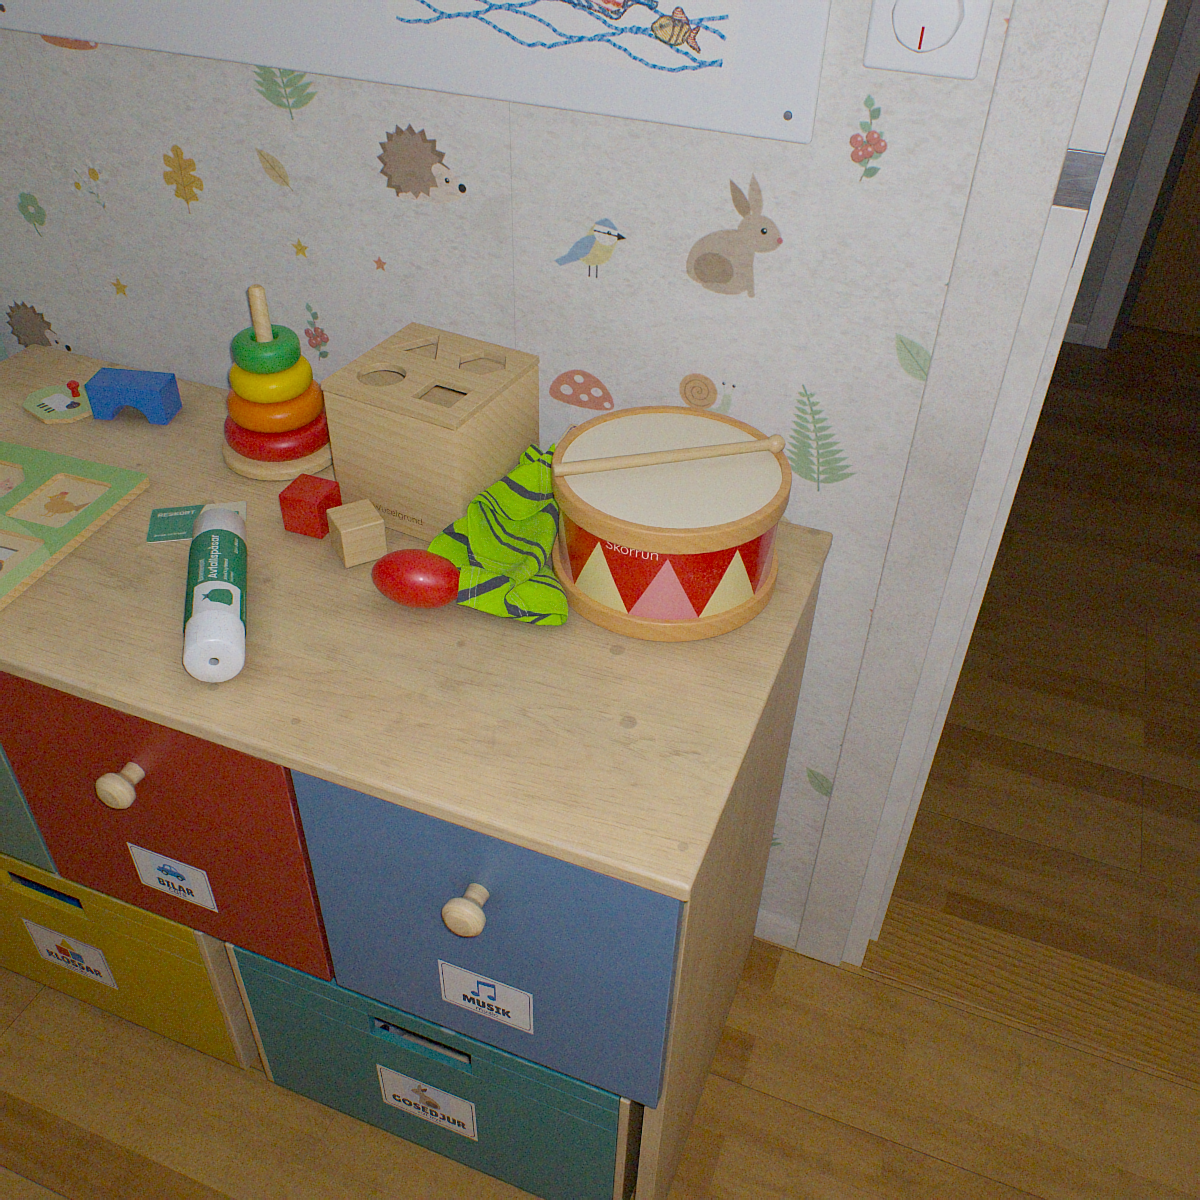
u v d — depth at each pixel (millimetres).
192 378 1272
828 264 926
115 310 1254
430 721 851
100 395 1161
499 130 963
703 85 867
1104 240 2713
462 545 996
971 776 1711
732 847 953
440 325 1104
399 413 953
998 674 1891
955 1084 1330
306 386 1083
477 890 833
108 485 1074
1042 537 2204
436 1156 1250
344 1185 1223
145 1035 1352
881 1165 1255
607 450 958
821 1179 1241
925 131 840
